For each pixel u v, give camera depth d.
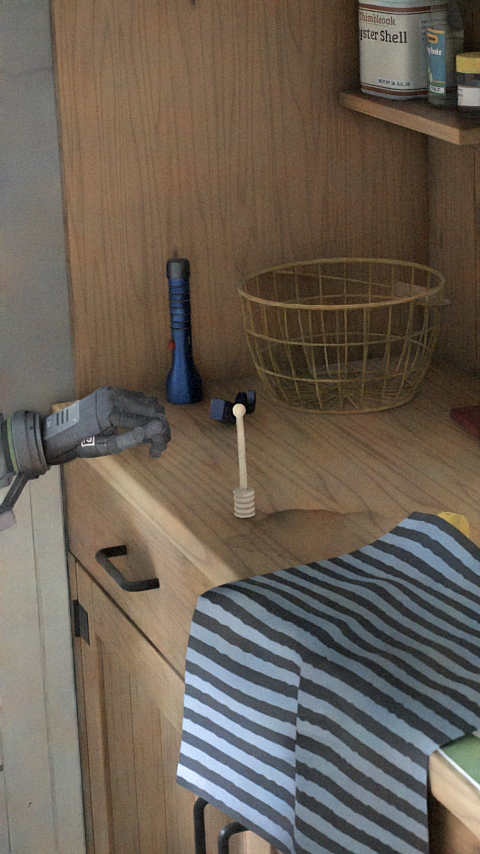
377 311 2.661
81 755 2.695
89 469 2.474
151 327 2.566
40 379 2.559
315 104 2.565
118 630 2.452
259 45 2.523
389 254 2.647
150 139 2.507
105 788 2.609
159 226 2.537
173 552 2.212
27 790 2.688
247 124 2.543
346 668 1.775
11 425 2.089
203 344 2.594
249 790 1.927
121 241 2.526
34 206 2.503
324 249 2.616
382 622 1.867
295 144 2.569
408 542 1.998
